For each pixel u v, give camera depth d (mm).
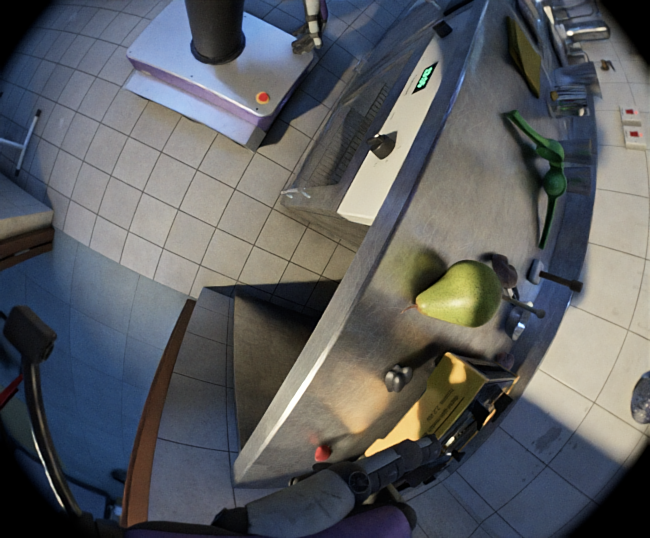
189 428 321
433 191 205
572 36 285
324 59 895
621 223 266
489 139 224
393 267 208
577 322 335
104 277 767
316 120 978
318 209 479
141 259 834
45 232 526
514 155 257
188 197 861
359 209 314
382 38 953
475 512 264
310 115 961
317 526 63
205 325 712
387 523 68
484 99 207
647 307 155
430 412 232
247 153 909
